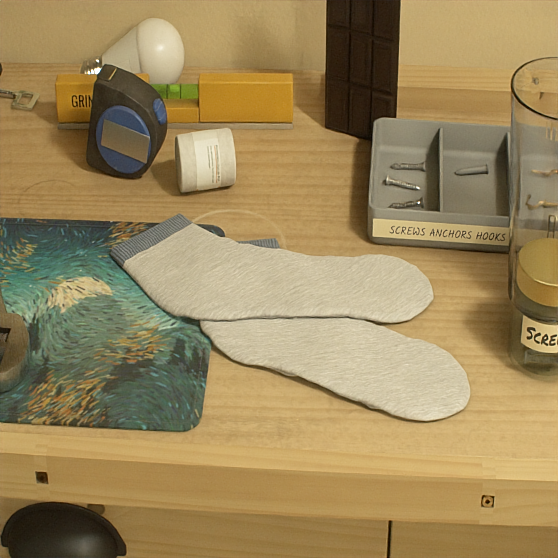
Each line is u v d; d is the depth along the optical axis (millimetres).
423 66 1361
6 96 1358
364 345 1068
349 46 1265
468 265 1156
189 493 996
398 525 1049
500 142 1263
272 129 1313
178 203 1223
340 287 1121
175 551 1076
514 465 982
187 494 997
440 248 1174
